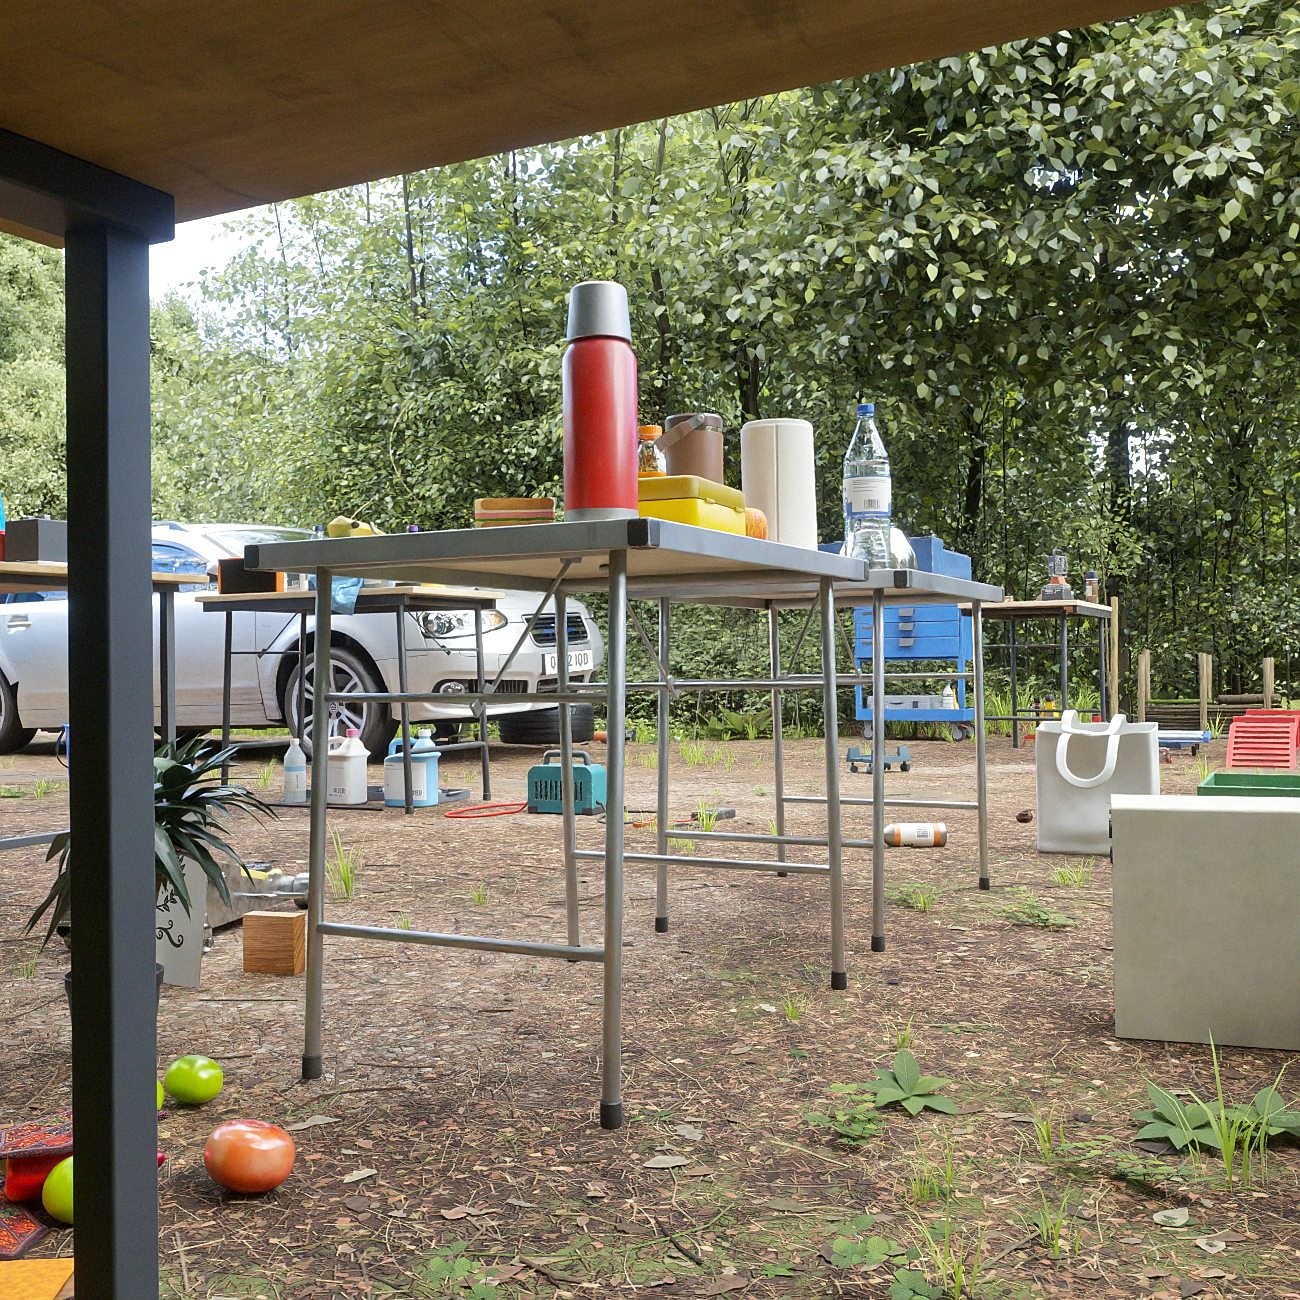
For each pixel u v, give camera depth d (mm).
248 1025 2012
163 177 560
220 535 8145
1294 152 7818
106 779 555
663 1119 1574
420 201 14205
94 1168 557
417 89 478
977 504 11335
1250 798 1969
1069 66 8934
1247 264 9127
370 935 1720
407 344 11337
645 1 416
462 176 11691
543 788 4799
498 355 11158
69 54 447
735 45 447
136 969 565
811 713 9548
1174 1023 1859
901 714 8761
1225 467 10211
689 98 489
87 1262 559
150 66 457
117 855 557
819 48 450
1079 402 18320
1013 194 9501
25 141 514
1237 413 10250
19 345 49630
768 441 2125
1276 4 7861
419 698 1708
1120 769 3591
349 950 2529
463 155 540
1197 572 10653
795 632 9935
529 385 11817
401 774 5082
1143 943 1873
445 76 468
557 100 489
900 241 8201
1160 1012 1865
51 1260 1200
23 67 456
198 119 502
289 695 7360
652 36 440
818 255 9074
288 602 5061
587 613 8334
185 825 1908
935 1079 1643
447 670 7035
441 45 444
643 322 11843
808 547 2140
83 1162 560
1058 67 8919
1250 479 11054
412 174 13446
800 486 2130
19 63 453
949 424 10637
